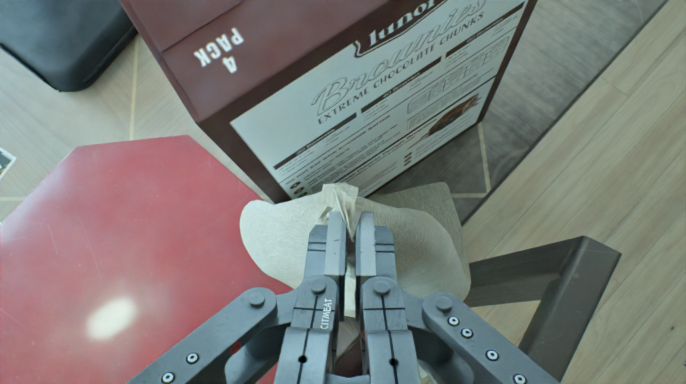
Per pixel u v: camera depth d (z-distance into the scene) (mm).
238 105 204
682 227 1150
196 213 483
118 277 475
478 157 472
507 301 412
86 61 505
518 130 475
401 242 253
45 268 484
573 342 294
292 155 280
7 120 534
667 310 1108
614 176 1195
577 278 300
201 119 198
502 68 374
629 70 1259
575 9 501
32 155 520
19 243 494
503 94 486
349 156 339
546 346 295
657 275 1129
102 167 506
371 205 223
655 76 1248
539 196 1201
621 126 1224
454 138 474
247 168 260
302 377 127
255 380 158
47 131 526
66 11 517
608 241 1158
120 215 491
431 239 287
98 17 511
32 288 480
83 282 477
